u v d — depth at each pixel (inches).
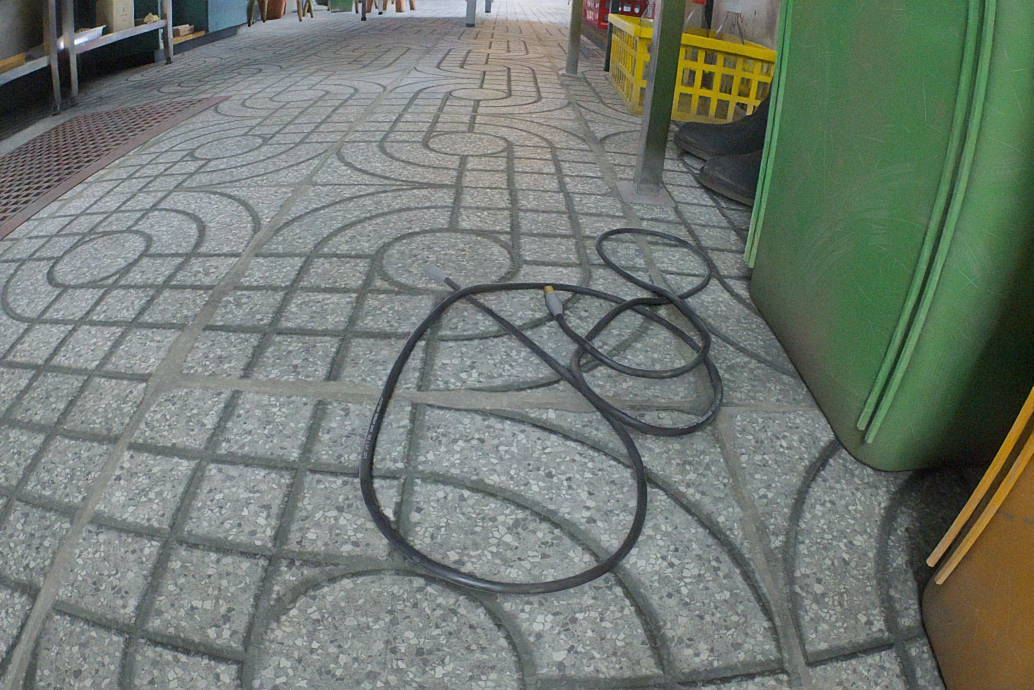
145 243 22.67
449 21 118.46
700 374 17.43
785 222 18.14
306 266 21.35
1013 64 7.47
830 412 15.54
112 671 8.18
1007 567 7.57
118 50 78.64
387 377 16.07
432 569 11.23
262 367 16.32
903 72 10.79
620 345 18.41
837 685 9.13
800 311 17.41
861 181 13.44
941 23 8.93
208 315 18.33
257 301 19.20
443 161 32.01
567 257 23.09
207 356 16.53
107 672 8.12
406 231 24.19
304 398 15.40
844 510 13.05
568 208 27.29
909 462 13.76
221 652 9.18
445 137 36.12
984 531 8.53
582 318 19.53
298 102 44.92
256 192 27.53
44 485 11.49
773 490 13.64
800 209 17.04
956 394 12.29
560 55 74.72
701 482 13.84
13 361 15.27
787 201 17.88
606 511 13.01
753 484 13.81
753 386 17.09
